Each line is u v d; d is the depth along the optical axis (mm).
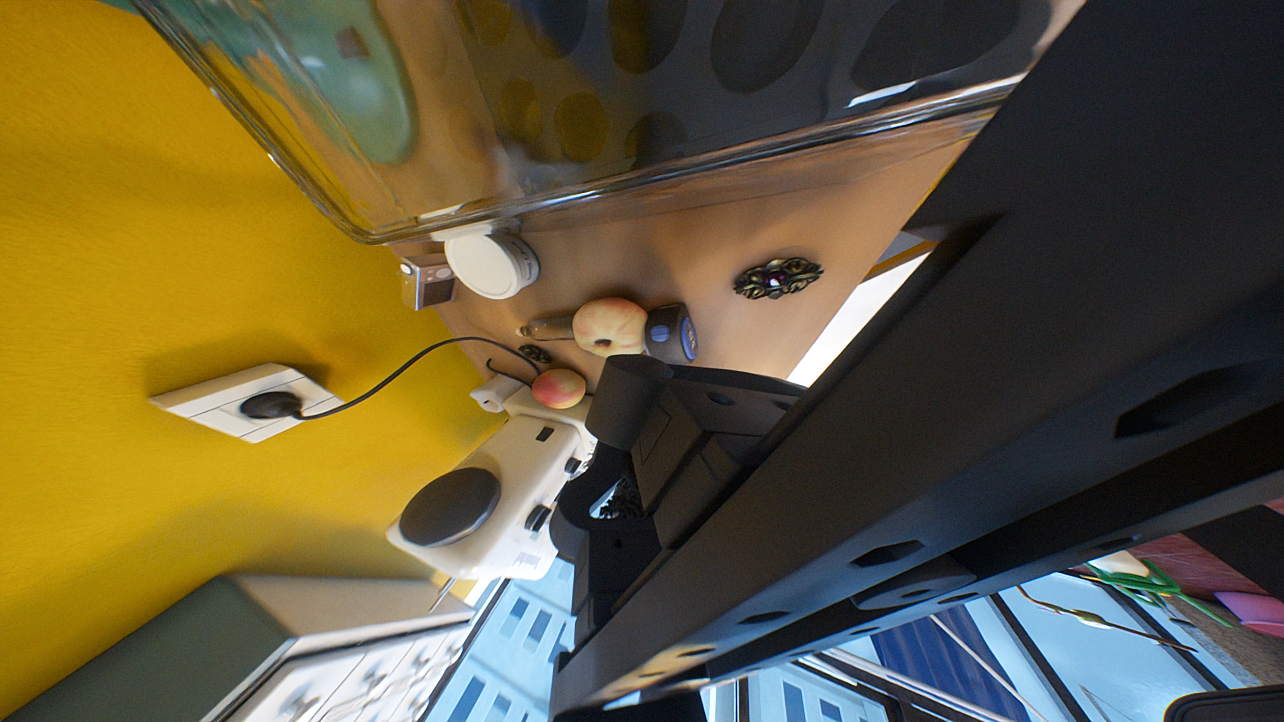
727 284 207
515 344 374
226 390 227
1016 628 1214
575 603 50
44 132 163
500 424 659
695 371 76
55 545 198
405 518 221
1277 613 1046
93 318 190
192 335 228
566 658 57
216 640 233
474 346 419
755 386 59
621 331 205
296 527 331
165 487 236
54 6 157
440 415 487
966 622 975
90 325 189
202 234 220
